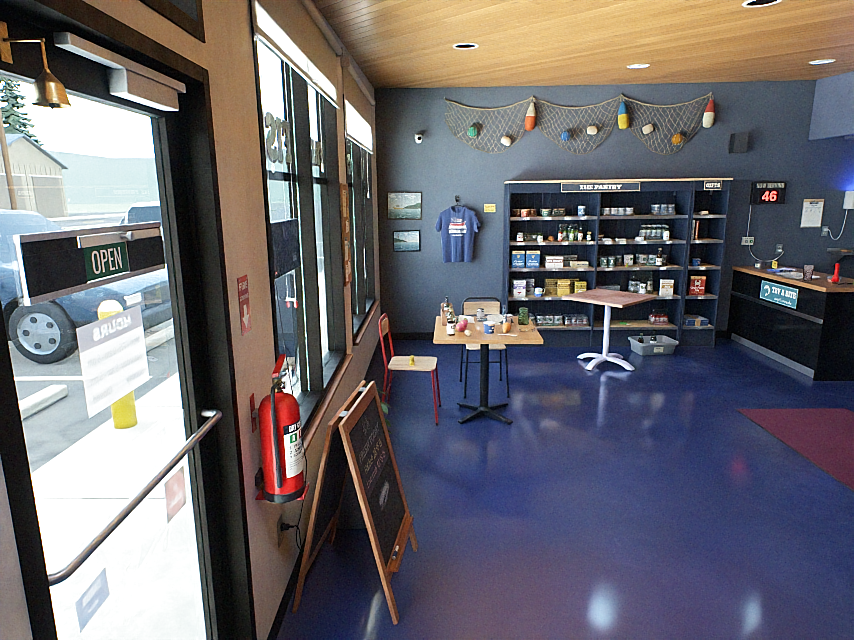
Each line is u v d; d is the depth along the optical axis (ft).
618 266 21.289
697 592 8.360
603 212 20.726
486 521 10.192
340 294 13.227
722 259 20.772
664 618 7.858
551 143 21.183
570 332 21.563
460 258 21.726
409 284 22.425
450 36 12.990
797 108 20.777
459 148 21.280
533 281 21.621
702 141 21.076
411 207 21.753
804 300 17.901
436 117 21.057
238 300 6.167
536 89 20.787
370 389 8.672
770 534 9.751
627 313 22.476
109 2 3.765
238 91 6.231
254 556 6.667
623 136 21.086
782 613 7.946
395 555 8.109
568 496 11.001
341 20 11.522
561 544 9.509
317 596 8.349
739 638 7.508
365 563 9.075
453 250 21.671
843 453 12.666
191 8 5.108
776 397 16.153
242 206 6.322
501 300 22.497
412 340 22.865
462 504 10.755
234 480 6.104
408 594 8.365
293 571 8.474
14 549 2.883
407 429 14.208
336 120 12.472
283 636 7.608
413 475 11.882
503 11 11.018
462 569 8.904
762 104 20.767
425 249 22.116
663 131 21.024
